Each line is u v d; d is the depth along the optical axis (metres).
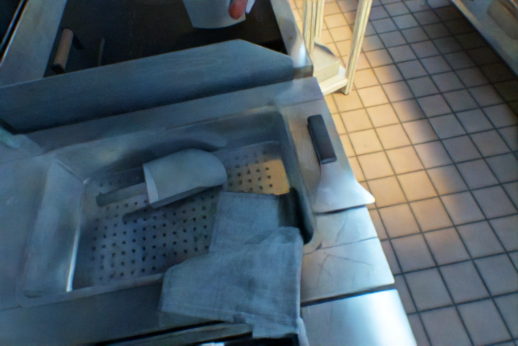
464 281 1.253
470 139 1.590
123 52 0.755
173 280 0.465
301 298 0.440
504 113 1.652
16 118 0.650
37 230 0.535
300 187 0.535
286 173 0.654
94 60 0.731
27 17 0.721
